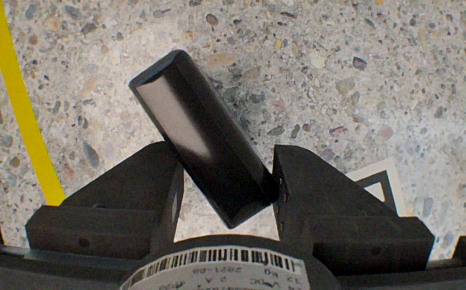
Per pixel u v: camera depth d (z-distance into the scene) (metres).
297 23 0.287
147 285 0.068
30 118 0.292
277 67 0.291
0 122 0.292
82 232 0.091
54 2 0.282
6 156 0.295
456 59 0.291
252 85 0.292
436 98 0.295
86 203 0.117
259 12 0.286
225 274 0.066
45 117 0.292
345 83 0.293
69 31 0.285
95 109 0.292
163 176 0.138
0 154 0.295
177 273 0.068
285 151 0.166
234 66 0.290
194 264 0.069
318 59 0.290
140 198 0.122
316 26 0.288
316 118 0.295
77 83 0.290
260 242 0.076
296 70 0.291
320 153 0.298
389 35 0.289
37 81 0.289
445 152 0.299
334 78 0.292
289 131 0.296
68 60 0.288
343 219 0.103
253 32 0.288
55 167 0.297
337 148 0.298
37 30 0.285
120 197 0.122
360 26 0.288
